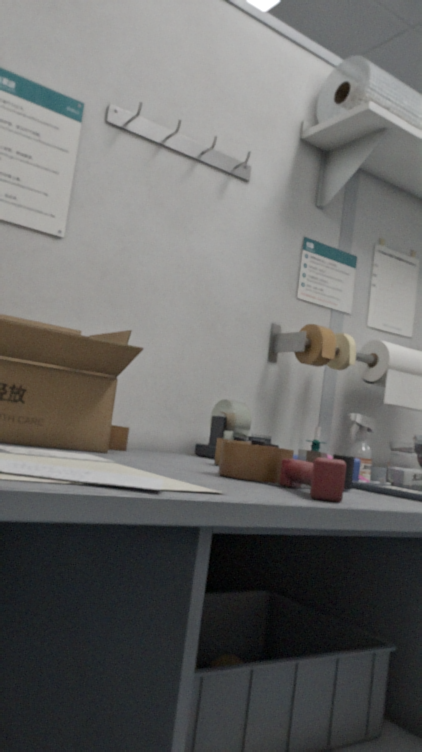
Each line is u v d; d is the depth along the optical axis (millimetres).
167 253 1473
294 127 1698
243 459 869
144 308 1438
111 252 1392
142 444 1435
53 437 1042
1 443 994
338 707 921
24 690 931
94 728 746
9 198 1260
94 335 1255
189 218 1507
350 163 1673
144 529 724
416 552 1054
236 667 809
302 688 881
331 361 1657
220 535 1494
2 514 470
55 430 1044
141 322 1434
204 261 1532
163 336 1466
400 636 1054
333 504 686
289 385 1686
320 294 1747
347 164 1682
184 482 706
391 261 1915
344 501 744
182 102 1497
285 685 864
